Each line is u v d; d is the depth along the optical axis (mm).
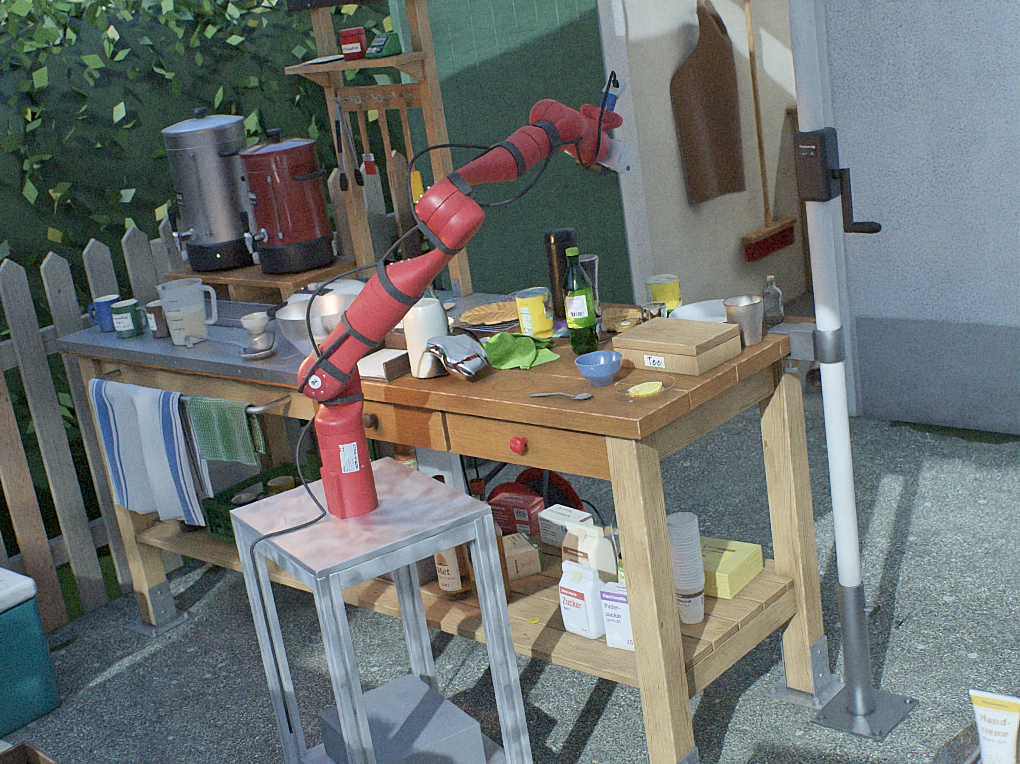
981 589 3637
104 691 3819
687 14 5699
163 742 3514
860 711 3152
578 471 2793
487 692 3514
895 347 4764
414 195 3648
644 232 5587
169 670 3881
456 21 4715
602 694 3423
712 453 4818
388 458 3078
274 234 3831
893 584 3734
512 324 3368
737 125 5743
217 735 3508
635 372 2873
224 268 4039
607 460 2731
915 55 4403
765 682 3364
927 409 4758
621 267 5384
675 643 2829
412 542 2657
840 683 3300
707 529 4238
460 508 2745
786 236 6255
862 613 3086
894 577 3770
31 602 3670
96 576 4215
